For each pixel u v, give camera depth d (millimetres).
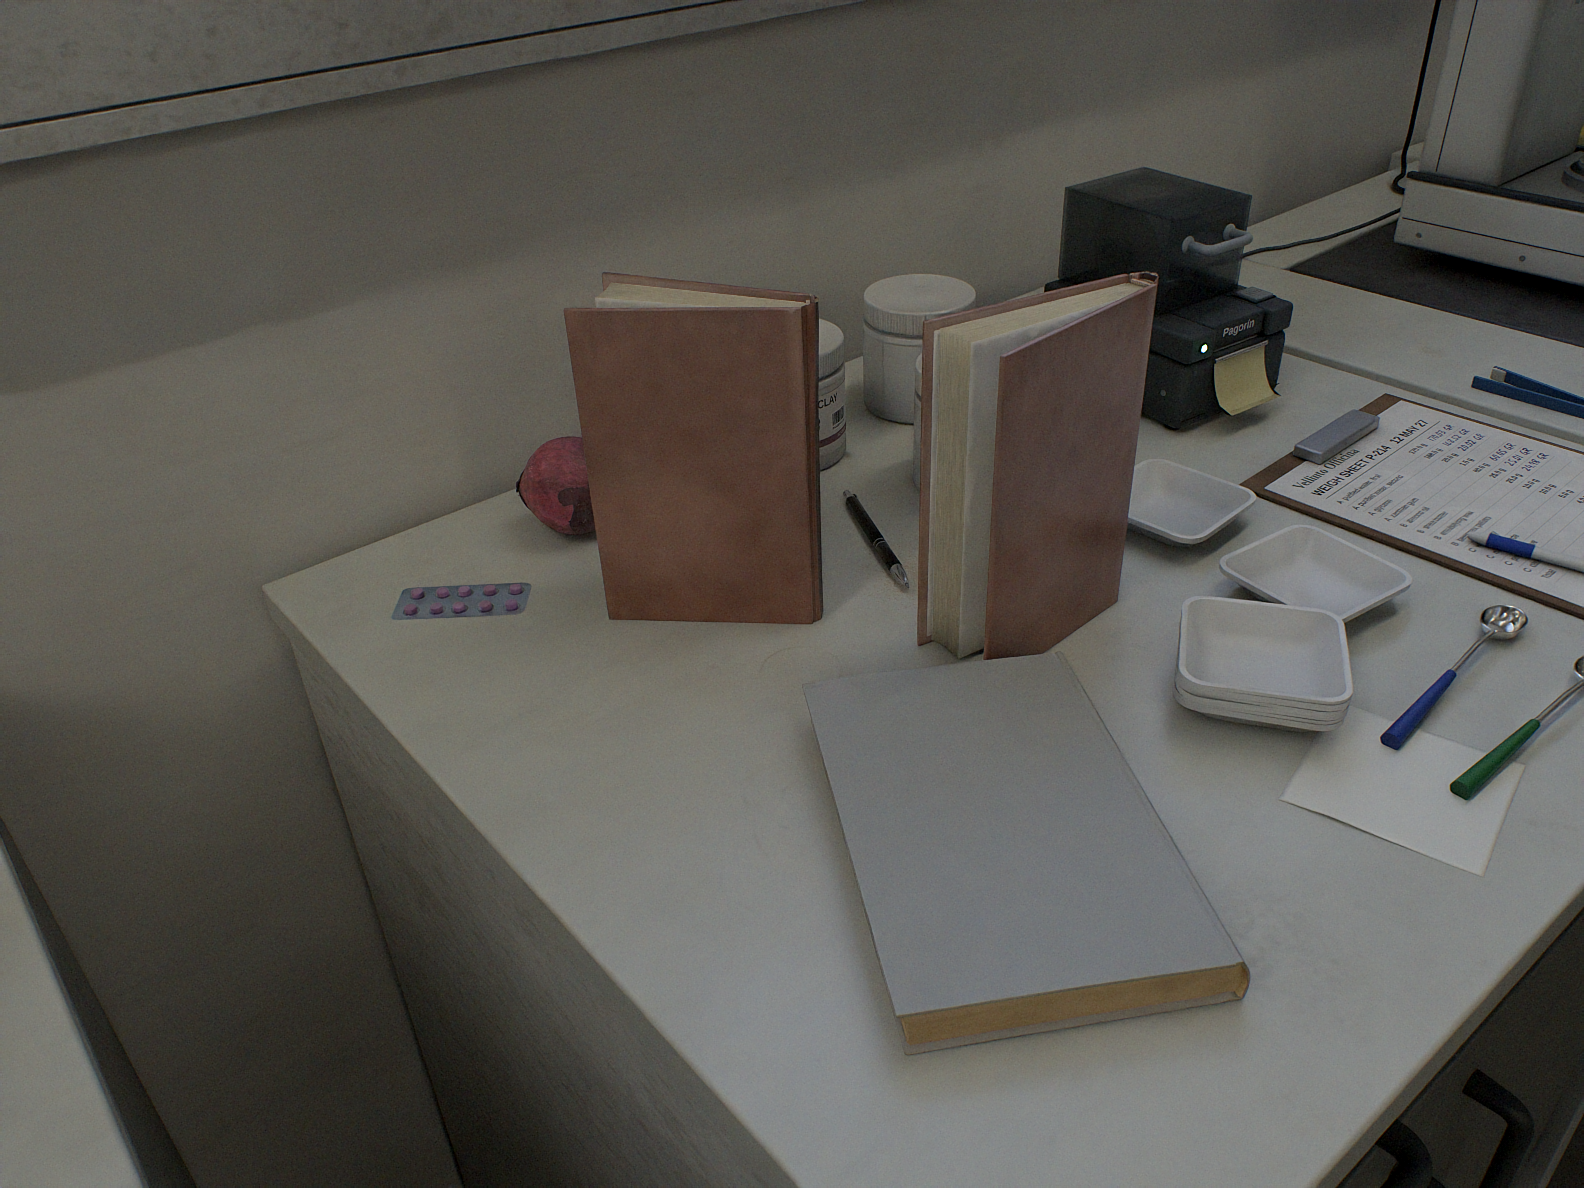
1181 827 654
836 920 612
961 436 700
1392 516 894
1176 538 853
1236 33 1388
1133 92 1317
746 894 629
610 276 766
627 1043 641
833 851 651
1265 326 1022
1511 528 873
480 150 888
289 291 843
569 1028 721
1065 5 1201
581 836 669
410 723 755
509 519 956
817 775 700
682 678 780
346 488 928
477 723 752
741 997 577
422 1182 1301
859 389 1124
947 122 1165
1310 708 680
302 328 859
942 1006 533
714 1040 558
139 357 800
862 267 1171
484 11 805
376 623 846
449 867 803
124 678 880
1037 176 1275
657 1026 567
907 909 579
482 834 676
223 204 795
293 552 922
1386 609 808
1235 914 604
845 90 1074
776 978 585
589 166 948
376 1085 1201
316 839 1040
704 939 606
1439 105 1258
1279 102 1495
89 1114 541
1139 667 769
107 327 781
